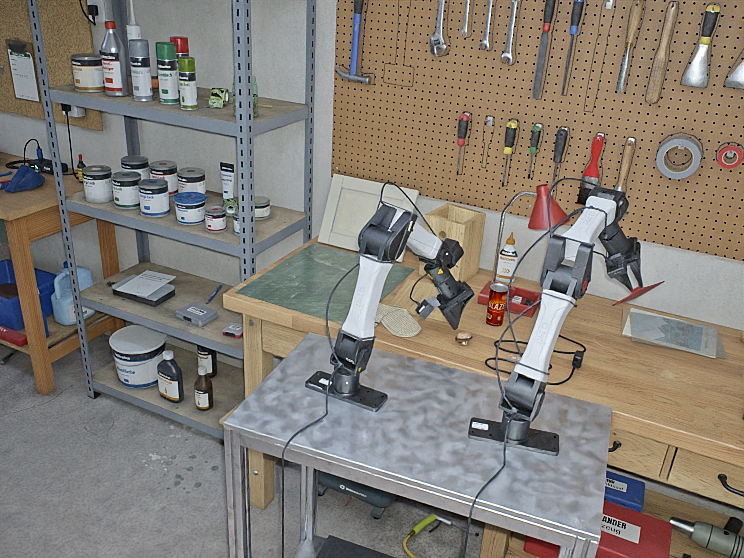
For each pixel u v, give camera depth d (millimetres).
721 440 1567
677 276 2119
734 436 1584
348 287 2175
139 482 2551
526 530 1314
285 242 2756
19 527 2323
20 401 2953
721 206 1967
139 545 2284
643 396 1713
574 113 2051
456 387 1673
